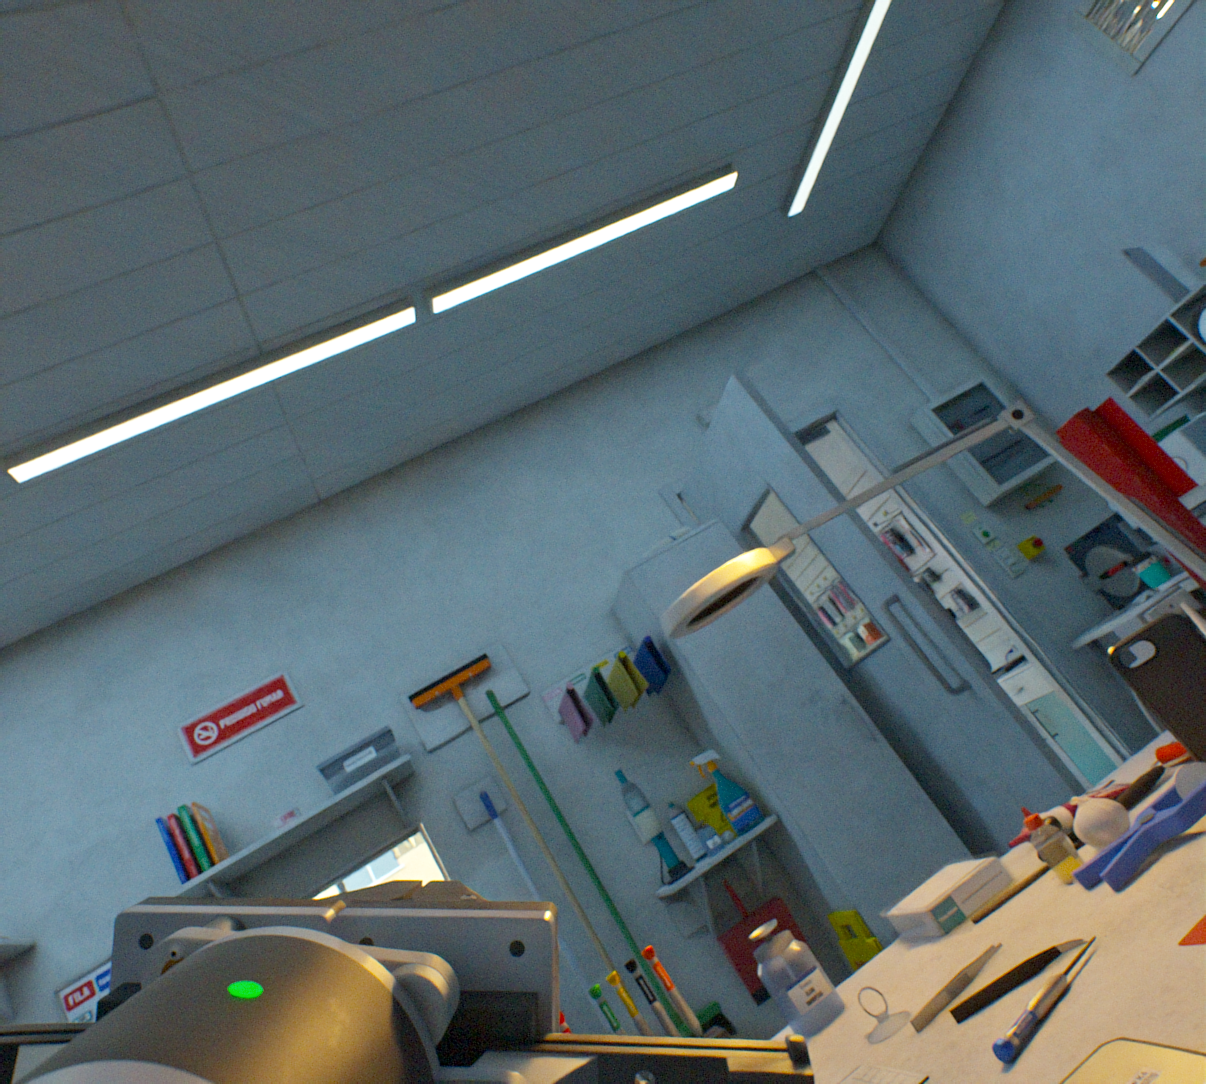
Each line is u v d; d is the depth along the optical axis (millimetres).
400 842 2934
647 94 2557
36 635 3089
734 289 3850
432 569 3318
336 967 138
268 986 126
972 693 2474
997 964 763
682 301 3678
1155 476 1213
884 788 2709
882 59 3054
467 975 167
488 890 2860
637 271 3297
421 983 146
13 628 3003
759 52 2675
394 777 2880
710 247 3446
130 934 173
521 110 2342
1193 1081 470
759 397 2751
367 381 2936
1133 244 3176
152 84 1764
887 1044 749
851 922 2569
